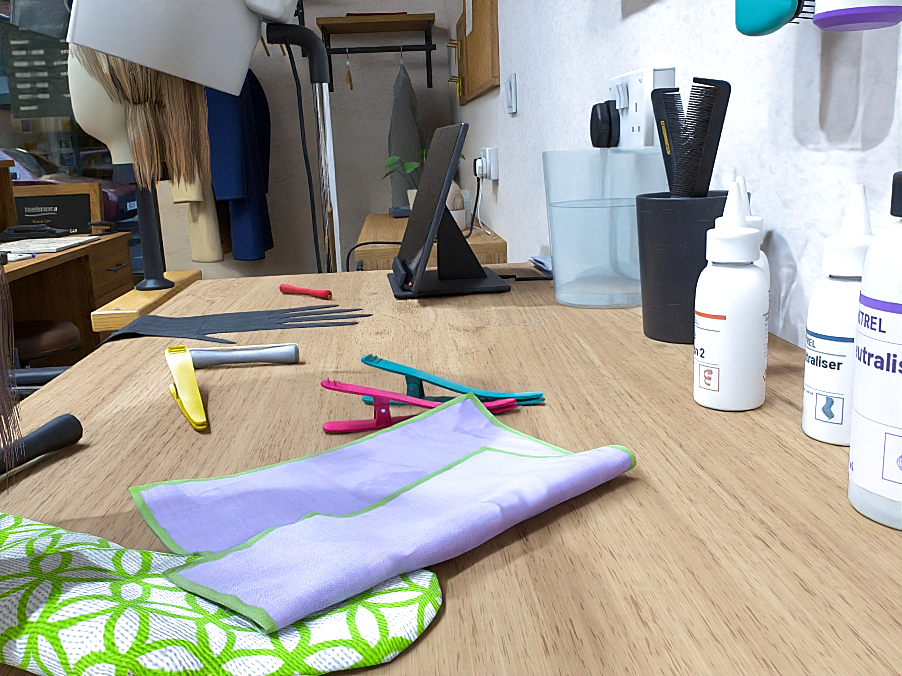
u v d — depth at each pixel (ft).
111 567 0.925
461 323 2.468
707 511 1.168
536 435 1.501
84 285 10.204
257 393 1.846
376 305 2.814
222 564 0.969
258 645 0.831
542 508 1.135
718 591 0.963
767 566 1.013
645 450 1.405
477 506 1.106
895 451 1.065
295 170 13.083
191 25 4.030
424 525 1.129
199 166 4.784
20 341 8.470
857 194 1.336
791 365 1.869
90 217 13.076
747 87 2.234
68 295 10.218
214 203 11.406
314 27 12.646
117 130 4.399
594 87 3.882
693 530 1.114
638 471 1.318
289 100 12.851
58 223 13.047
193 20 4.026
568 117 4.481
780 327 2.123
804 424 1.434
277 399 1.794
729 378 1.560
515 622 0.920
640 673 0.823
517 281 3.164
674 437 1.459
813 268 1.937
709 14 2.464
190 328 2.562
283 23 4.493
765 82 2.126
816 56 1.867
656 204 2.043
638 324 2.346
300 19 12.596
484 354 2.093
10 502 1.312
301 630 0.863
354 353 2.166
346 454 1.436
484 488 1.234
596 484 1.220
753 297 1.527
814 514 1.143
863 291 1.095
